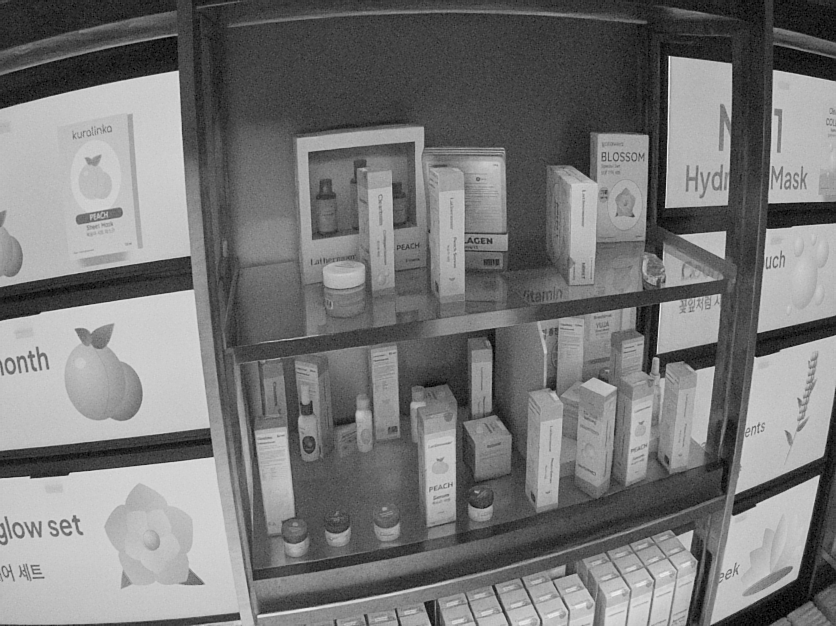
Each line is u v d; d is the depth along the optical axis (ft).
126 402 3.696
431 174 3.031
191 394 3.802
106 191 3.375
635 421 3.366
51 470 3.625
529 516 3.300
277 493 3.137
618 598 3.599
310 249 3.363
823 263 4.982
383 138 3.356
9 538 3.650
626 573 3.754
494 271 3.477
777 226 4.686
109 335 3.569
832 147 4.722
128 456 3.756
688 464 3.600
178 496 3.927
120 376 3.647
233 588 4.194
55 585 3.827
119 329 3.579
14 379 3.441
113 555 3.897
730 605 5.714
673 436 3.471
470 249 3.399
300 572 2.952
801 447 5.463
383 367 3.907
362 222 3.176
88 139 3.270
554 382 4.331
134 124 3.333
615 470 3.528
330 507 3.418
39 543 3.724
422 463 3.207
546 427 3.199
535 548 3.266
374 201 3.069
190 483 3.928
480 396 3.884
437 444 3.154
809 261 4.919
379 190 3.068
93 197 3.359
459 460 3.805
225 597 4.195
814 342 5.178
